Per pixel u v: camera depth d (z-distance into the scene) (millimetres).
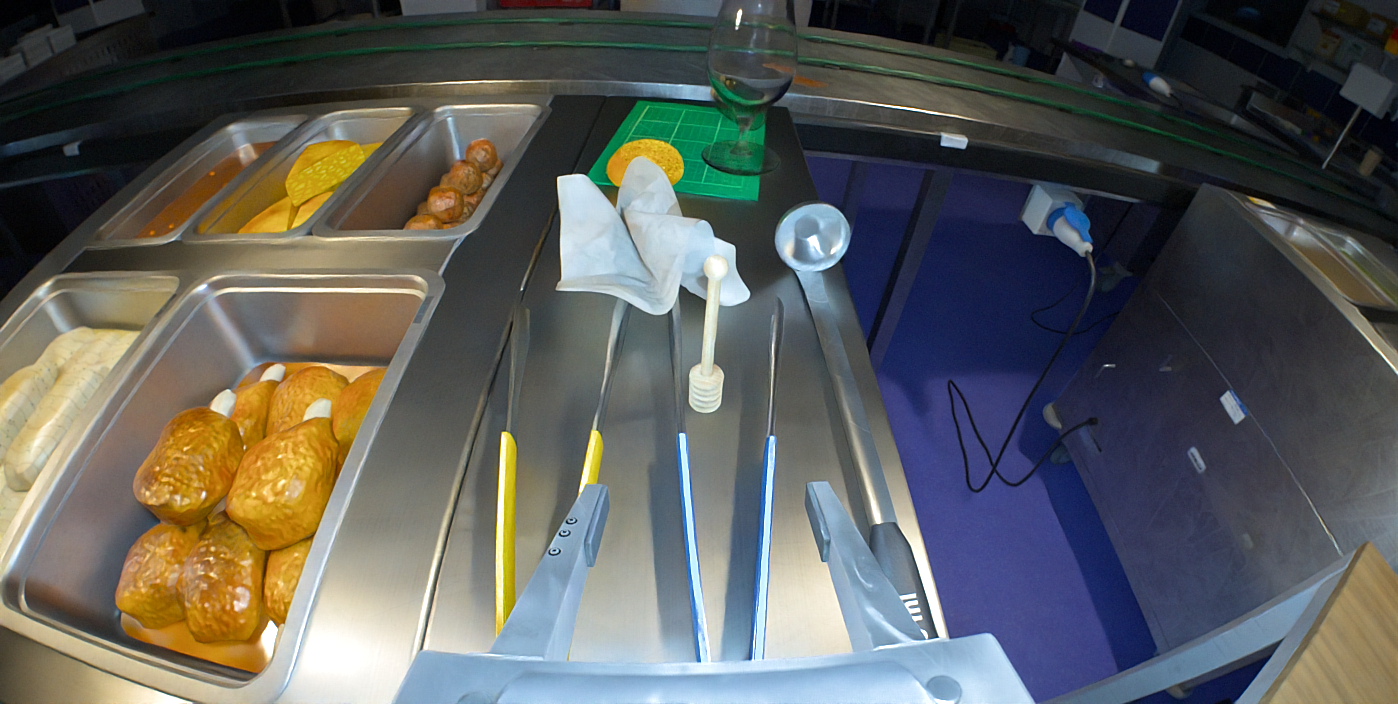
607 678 59
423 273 371
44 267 297
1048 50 6572
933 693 72
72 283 295
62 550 173
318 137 559
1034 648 1047
